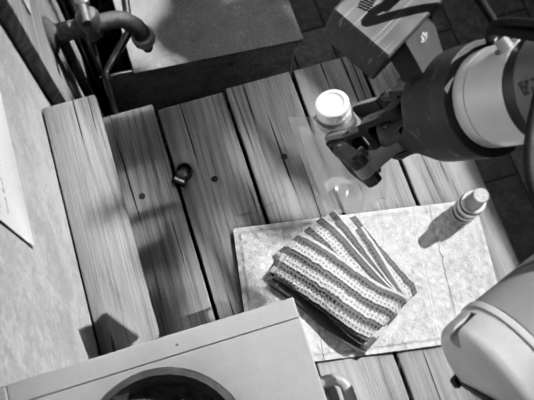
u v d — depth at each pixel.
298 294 0.812
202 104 0.908
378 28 0.399
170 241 0.850
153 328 0.688
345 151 0.485
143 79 1.287
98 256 0.710
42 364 0.466
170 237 0.851
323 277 0.797
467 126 0.394
